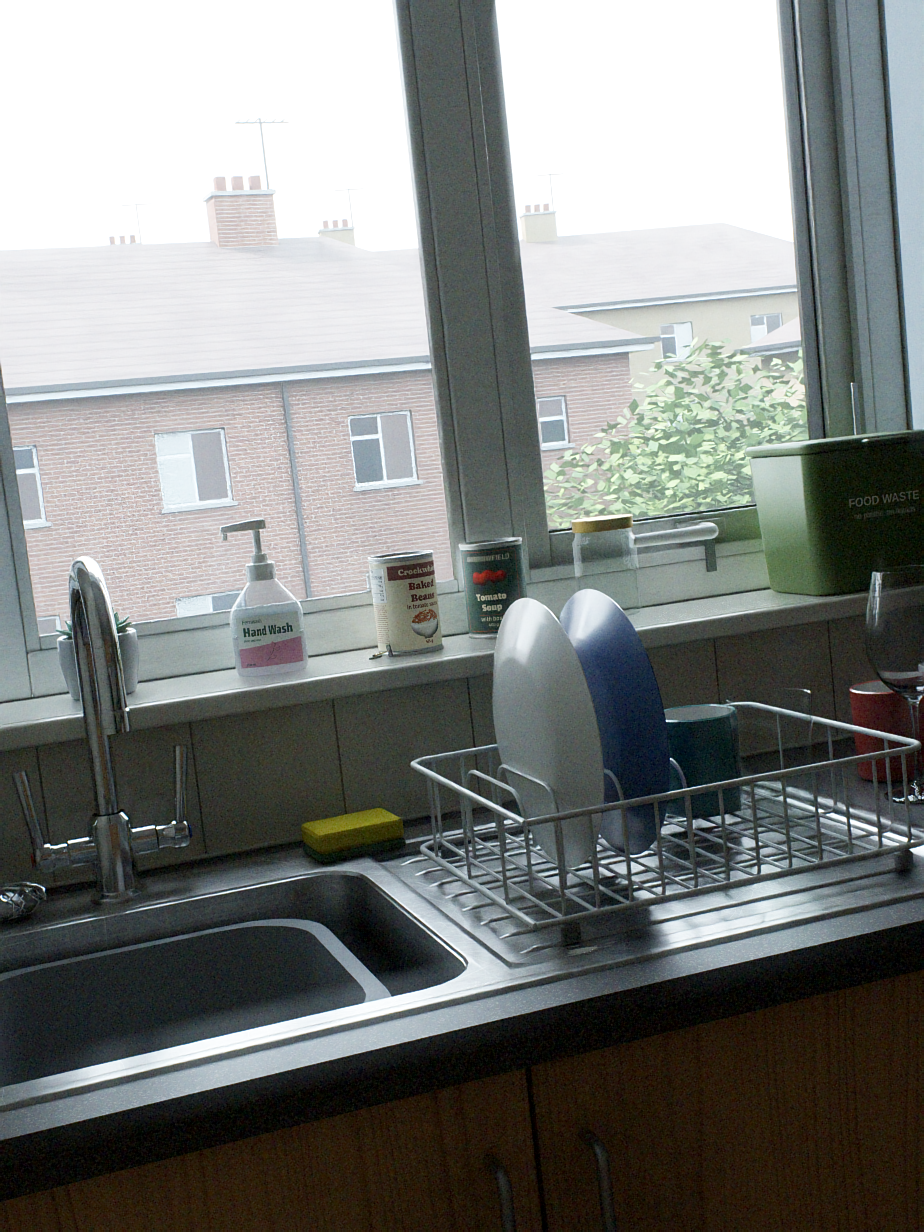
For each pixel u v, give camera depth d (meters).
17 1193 0.954
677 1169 1.133
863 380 2.003
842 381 2.016
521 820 1.189
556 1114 1.097
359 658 1.719
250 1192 1.025
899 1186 1.200
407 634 1.698
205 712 1.557
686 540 1.902
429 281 1.803
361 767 1.637
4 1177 0.950
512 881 1.387
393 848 1.534
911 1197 1.204
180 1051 1.053
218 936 1.412
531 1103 1.099
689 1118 1.133
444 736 1.666
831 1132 1.176
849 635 1.829
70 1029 1.364
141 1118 0.976
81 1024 1.367
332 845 1.506
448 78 1.789
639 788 1.296
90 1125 0.966
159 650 1.722
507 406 1.841
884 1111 1.190
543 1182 1.099
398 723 1.648
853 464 1.813
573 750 1.261
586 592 1.365
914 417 2.016
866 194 1.986
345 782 1.632
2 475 1.659
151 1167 1.002
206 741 1.580
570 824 1.294
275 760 1.605
